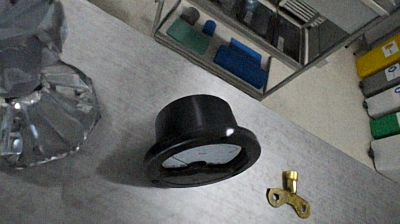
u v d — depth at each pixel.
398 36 2.201
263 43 1.019
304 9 2.456
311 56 1.073
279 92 1.711
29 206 0.130
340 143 1.723
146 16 1.501
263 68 1.496
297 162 0.238
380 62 2.259
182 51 1.270
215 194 0.182
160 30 1.258
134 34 0.229
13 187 0.131
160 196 0.163
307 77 1.994
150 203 0.158
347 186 0.252
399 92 1.919
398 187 0.293
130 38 0.224
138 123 0.184
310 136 0.268
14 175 0.134
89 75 0.186
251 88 1.316
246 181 0.200
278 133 0.247
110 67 0.198
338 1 0.763
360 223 0.233
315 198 0.224
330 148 0.273
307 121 1.683
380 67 2.260
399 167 1.585
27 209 0.129
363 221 0.236
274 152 0.231
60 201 0.137
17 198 0.130
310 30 1.229
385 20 2.606
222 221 0.173
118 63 0.204
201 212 0.170
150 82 0.208
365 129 1.977
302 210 0.210
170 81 0.219
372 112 2.076
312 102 1.835
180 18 1.384
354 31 0.826
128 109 0.186
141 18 1.472
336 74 2.260
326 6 0.790
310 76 2.024
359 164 0.281
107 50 0.206
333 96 2.024
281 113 1.601
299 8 2.305
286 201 0.204
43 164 0.143
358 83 2.371
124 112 0.183
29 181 0.136
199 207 0.171
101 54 0.201
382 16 0.742
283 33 1.178
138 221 0.149
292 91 1.791
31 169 0.139
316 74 2.088
